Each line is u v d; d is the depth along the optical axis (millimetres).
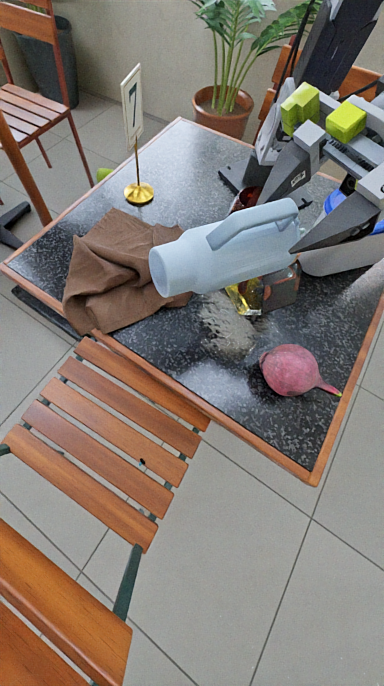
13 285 1330
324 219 209
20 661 234
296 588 846
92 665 266
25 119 1167
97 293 420
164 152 603
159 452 601
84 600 327
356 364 391
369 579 858
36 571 327
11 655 234
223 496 952
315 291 445
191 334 408
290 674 765
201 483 968
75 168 1728
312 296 440
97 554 877
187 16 1448
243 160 579
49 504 935
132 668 766
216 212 522
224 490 960
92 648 279
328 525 919
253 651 784
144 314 420
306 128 214
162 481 970
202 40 1490
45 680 232
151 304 424
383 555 885
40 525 909
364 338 410
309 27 1225
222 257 215
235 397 367
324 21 304
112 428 622
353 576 861
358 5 289
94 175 1700
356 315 426
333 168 1595
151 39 1632
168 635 796
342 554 885
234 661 775
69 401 647
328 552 887
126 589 400
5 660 229
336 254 397
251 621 812
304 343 403
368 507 943
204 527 912
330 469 993
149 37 1630
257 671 767
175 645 788
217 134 637
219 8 1014
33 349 1184
